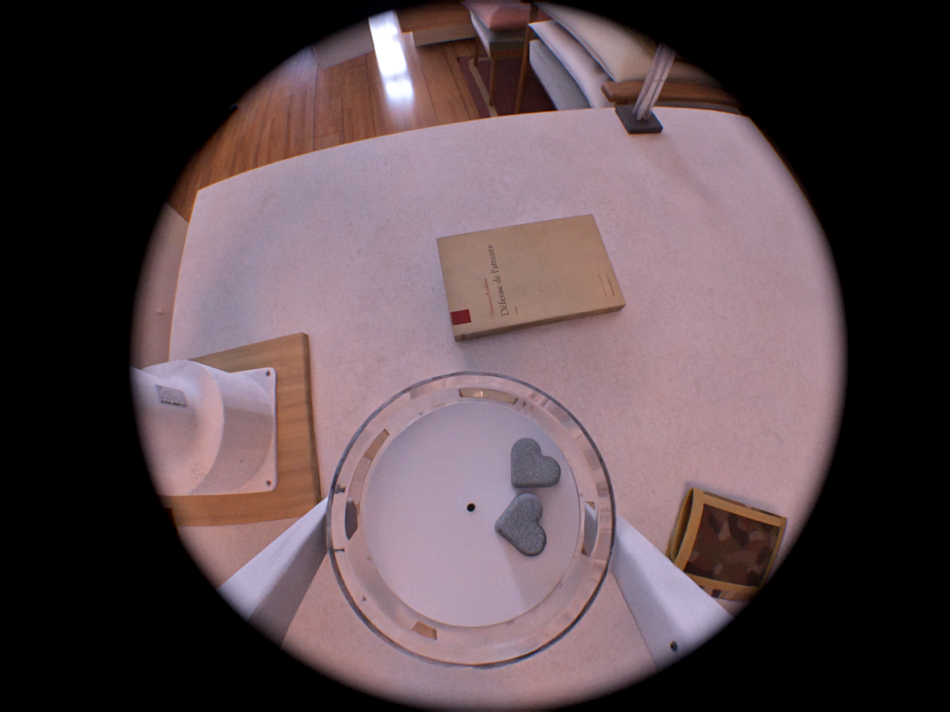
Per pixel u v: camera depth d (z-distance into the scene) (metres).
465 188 0.406
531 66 1.142
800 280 0.376
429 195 0.403
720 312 0.360
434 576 0.093
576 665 0.259
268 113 1.461
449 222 0.391
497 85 1.475
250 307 0.359
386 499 0.103
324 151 0.429
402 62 1.557
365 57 1.588
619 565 0.086
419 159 0.421
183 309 0.359
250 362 0.327
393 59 1.570
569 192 0.406
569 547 0.097
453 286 0.346
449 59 1.559
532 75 1.505
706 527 0.273
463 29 1.501
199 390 0.241
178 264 1.001
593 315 0.355
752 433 0.320
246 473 0.274
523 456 0.101
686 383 0.336
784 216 0.407
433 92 1.467
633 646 0.262
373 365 0.340
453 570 0.094
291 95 1.500
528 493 0.098
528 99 1.443
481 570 0.094
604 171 0.417
